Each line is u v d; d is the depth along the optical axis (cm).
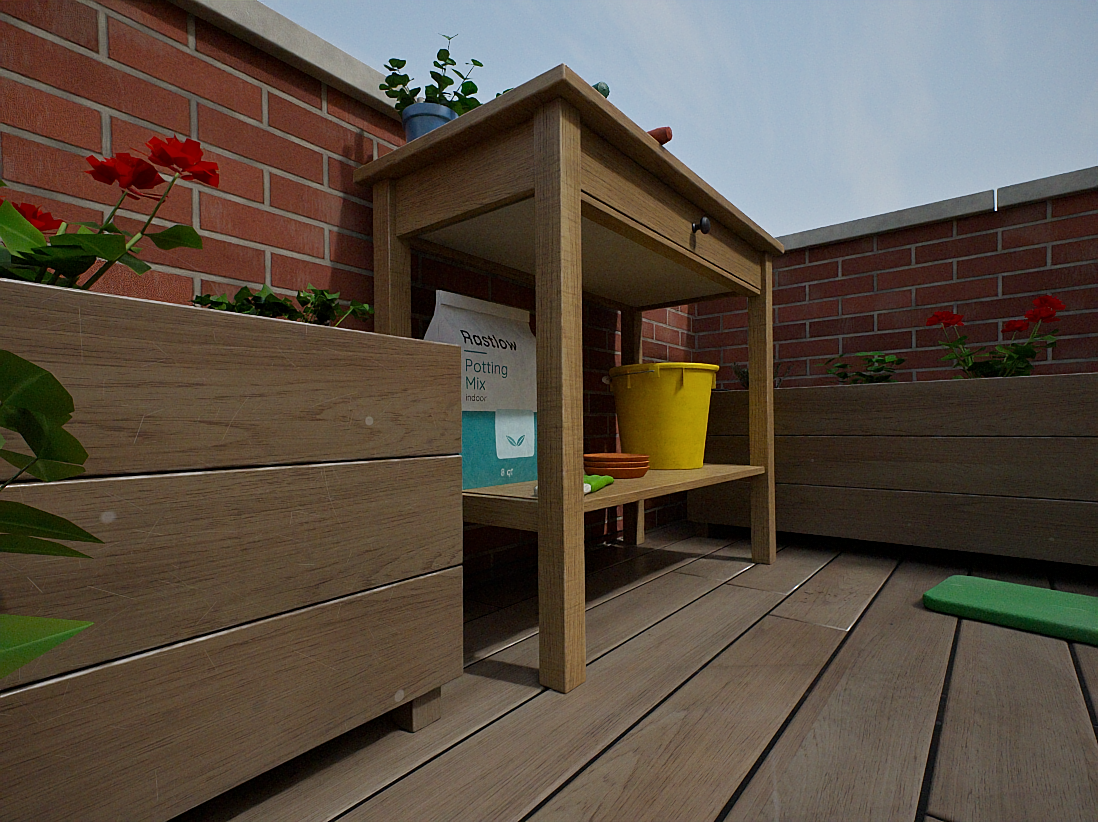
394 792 58.0
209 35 89.8
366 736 68.4
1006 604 107.9
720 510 179.3
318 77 103.0
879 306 191.1
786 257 209.7
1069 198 163.0
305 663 56.1
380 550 62.9
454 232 105.0
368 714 61.6
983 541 138.8
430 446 68.6
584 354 169.1
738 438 175.8
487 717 72.3
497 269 128.4
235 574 51.1
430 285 123.1
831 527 159.4
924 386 146.0
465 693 78.7
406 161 97.7
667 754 64.0
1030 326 167.7
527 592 125.8
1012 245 170.3
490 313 111.9
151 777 46.2
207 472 49.5
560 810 55.0
